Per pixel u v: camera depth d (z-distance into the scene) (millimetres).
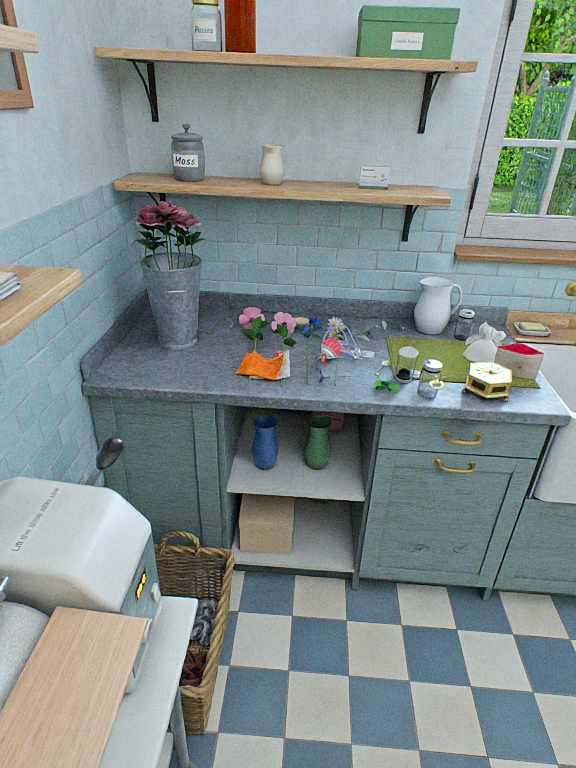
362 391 1522
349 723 1559
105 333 1646
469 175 1847
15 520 814
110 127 1629
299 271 1961
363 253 1909
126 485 1740
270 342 1790
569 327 1982
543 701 1638
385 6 1383
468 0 1516
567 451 1524
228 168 1792
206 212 1870
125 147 1761
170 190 1625
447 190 1779
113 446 870
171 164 1798
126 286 1835
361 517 1791
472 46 1571
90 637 728
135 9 1578
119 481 1728
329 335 1857
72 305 1434
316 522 2106
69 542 790
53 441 1375
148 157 1791
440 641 1799
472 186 1865
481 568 1830
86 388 1507
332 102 1669
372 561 1848
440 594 1965
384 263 1923
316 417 1802
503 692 1657
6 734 616
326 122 1700
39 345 1276
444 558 1827
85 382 1512
